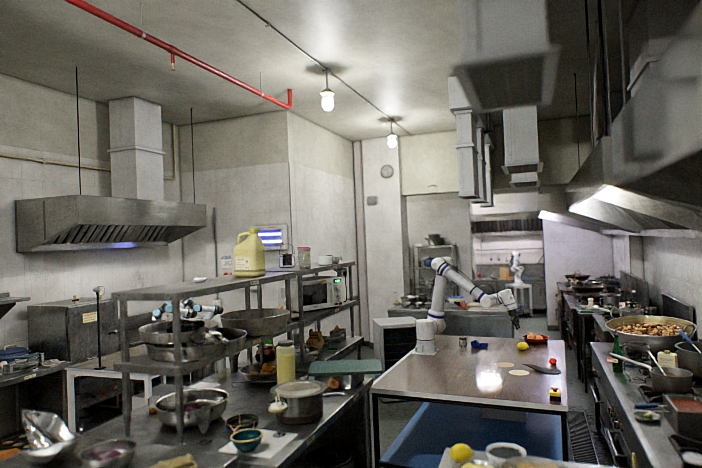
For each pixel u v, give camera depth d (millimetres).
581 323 5820
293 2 3282
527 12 1269
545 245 8775
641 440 2295
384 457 3493
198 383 3348
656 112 1413
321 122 6695
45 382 4361
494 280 10774
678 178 2111
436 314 4522
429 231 9525
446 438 3775
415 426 4036
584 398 5187
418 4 3381
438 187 7610
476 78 1455
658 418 2521
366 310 8018
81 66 4284
